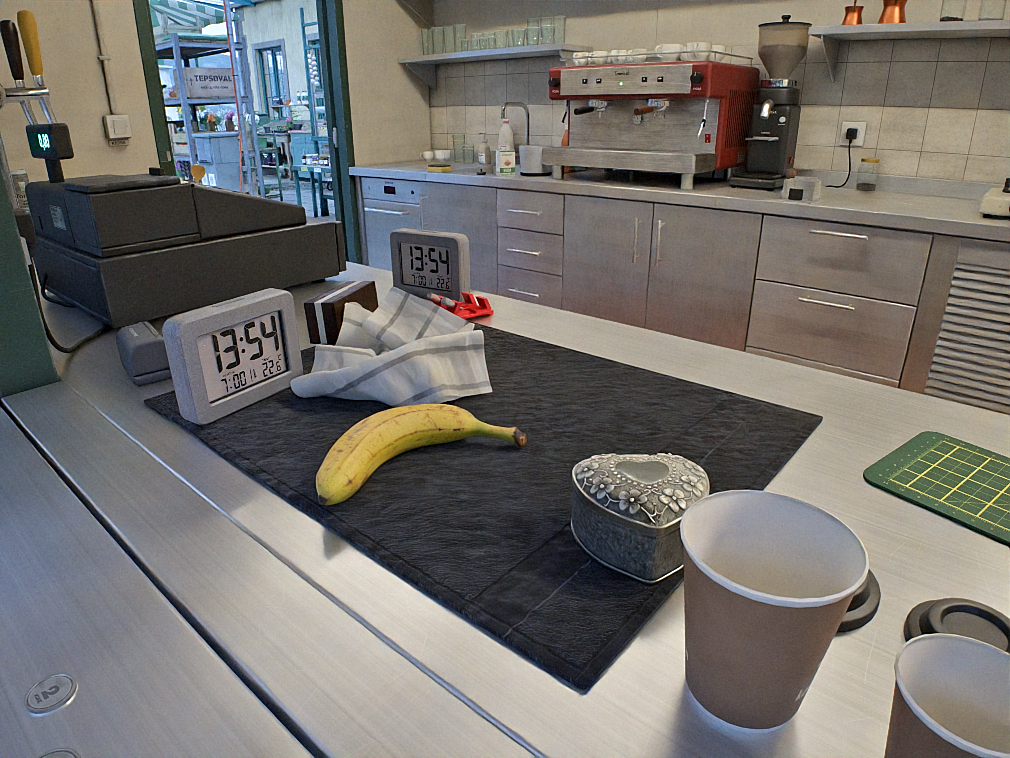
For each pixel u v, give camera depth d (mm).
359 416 593
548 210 2610
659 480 390
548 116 3164
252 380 617
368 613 364
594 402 617
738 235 2126
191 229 886
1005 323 1704
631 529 372
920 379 1883
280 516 452
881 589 375
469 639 345
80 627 349
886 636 340
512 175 2754
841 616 260
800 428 563
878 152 2277
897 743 248
